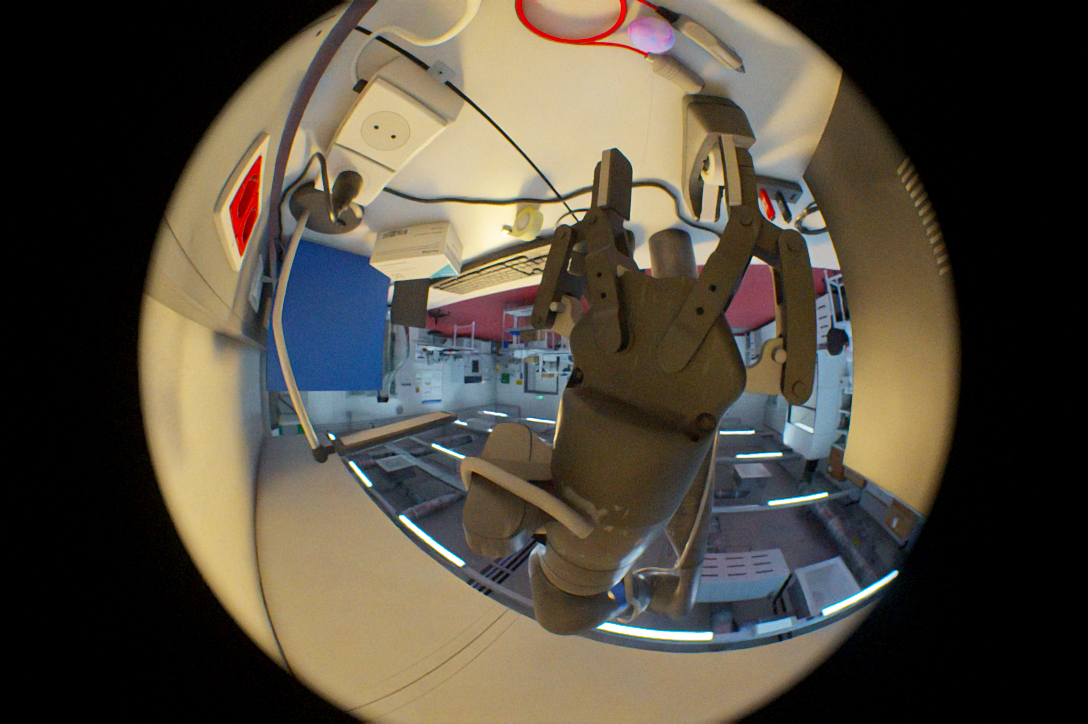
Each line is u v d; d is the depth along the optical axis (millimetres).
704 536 251
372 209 269
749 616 702
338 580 140
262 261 180
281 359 183
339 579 143
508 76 104
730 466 4626
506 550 70
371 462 3934
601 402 91
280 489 260
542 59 86
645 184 250
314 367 319
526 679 77
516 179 263
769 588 722
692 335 69
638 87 107
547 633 154
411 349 4050
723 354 68
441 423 426
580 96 130
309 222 211
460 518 3246
